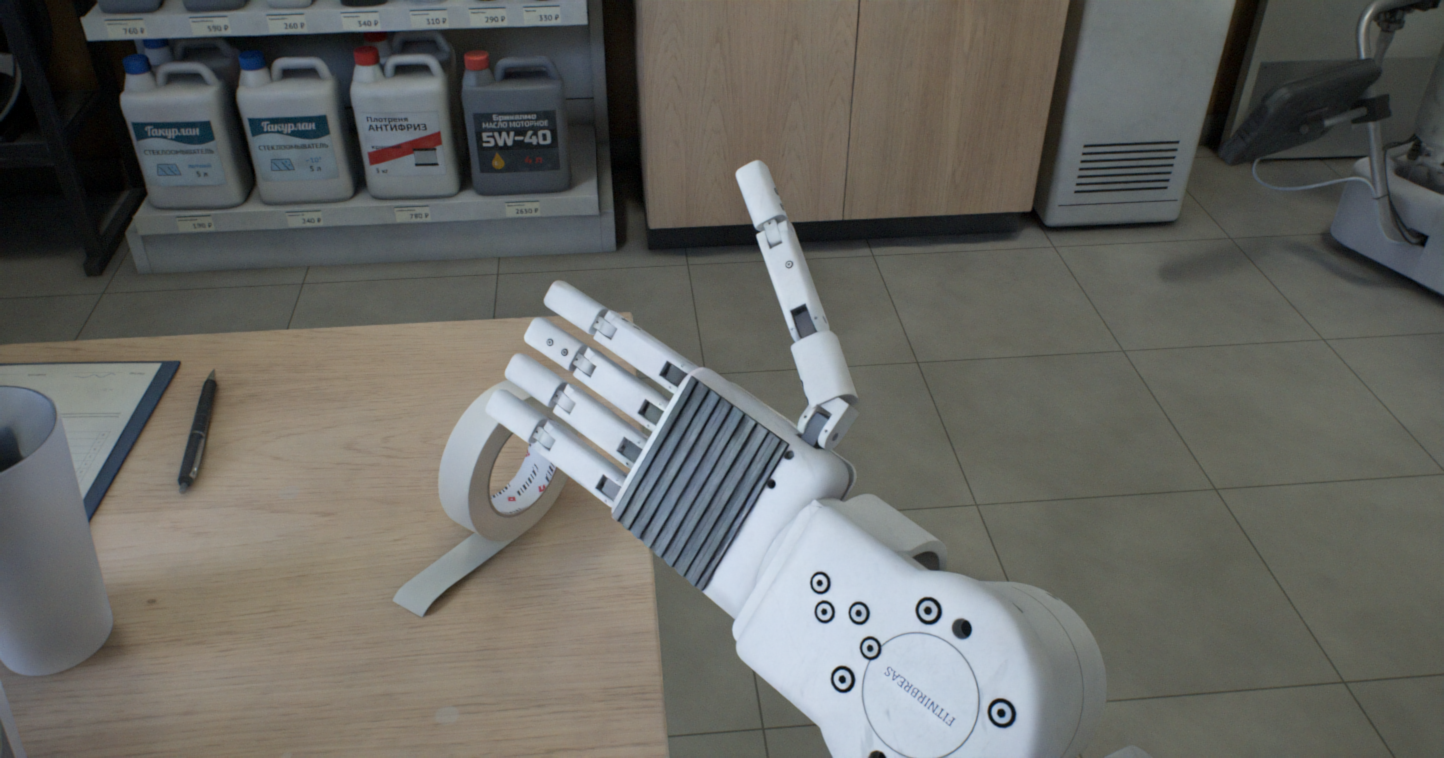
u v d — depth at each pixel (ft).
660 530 1.661
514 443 2.727
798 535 1.425
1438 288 7.826
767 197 1.705
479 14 7.453
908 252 8.416
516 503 2.471
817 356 1.611
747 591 1.586
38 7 7.928
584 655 2.220
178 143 7.658
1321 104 7.296
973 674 1.264
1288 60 9.094
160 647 2.235
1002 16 7.466
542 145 7.923
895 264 8.281
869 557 1.348
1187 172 8.437
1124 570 5.882
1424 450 6.638
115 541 2.466
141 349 3.033
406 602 2.317
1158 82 7.997
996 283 8.077
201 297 7.926
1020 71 7.698
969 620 1.276
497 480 2.622
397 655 2.220
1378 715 5.172
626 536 2.479
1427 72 9.221
